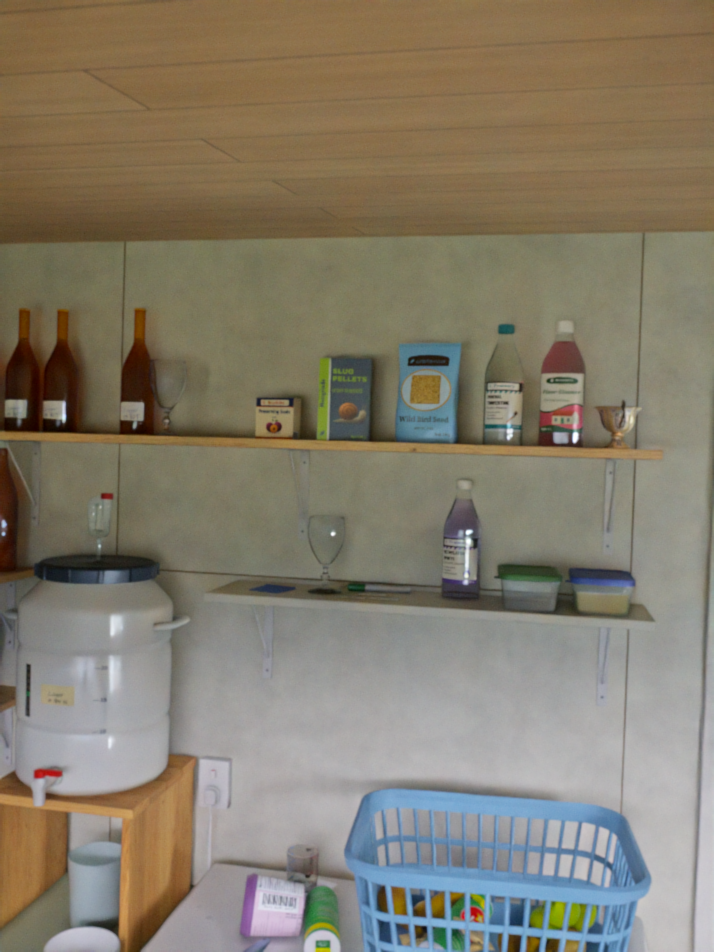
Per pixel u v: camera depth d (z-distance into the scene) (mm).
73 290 2222
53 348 2235
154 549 2189
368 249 2073
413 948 1545
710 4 630
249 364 2134
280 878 2013
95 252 2208
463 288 2032
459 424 2038
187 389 2166
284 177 1316
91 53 747
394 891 1778
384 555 2077
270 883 1767
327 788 2112
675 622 1952
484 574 2032
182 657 2179
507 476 2018
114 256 2199
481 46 724
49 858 2135
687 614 1946
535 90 851
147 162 1208
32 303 2244
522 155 1150
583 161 1185
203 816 2175
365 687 2090
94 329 2212
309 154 1151
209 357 2154
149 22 673
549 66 776
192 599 2172
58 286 2230
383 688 2082
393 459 2069
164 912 2001
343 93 865
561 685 2002
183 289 2164
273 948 1725
